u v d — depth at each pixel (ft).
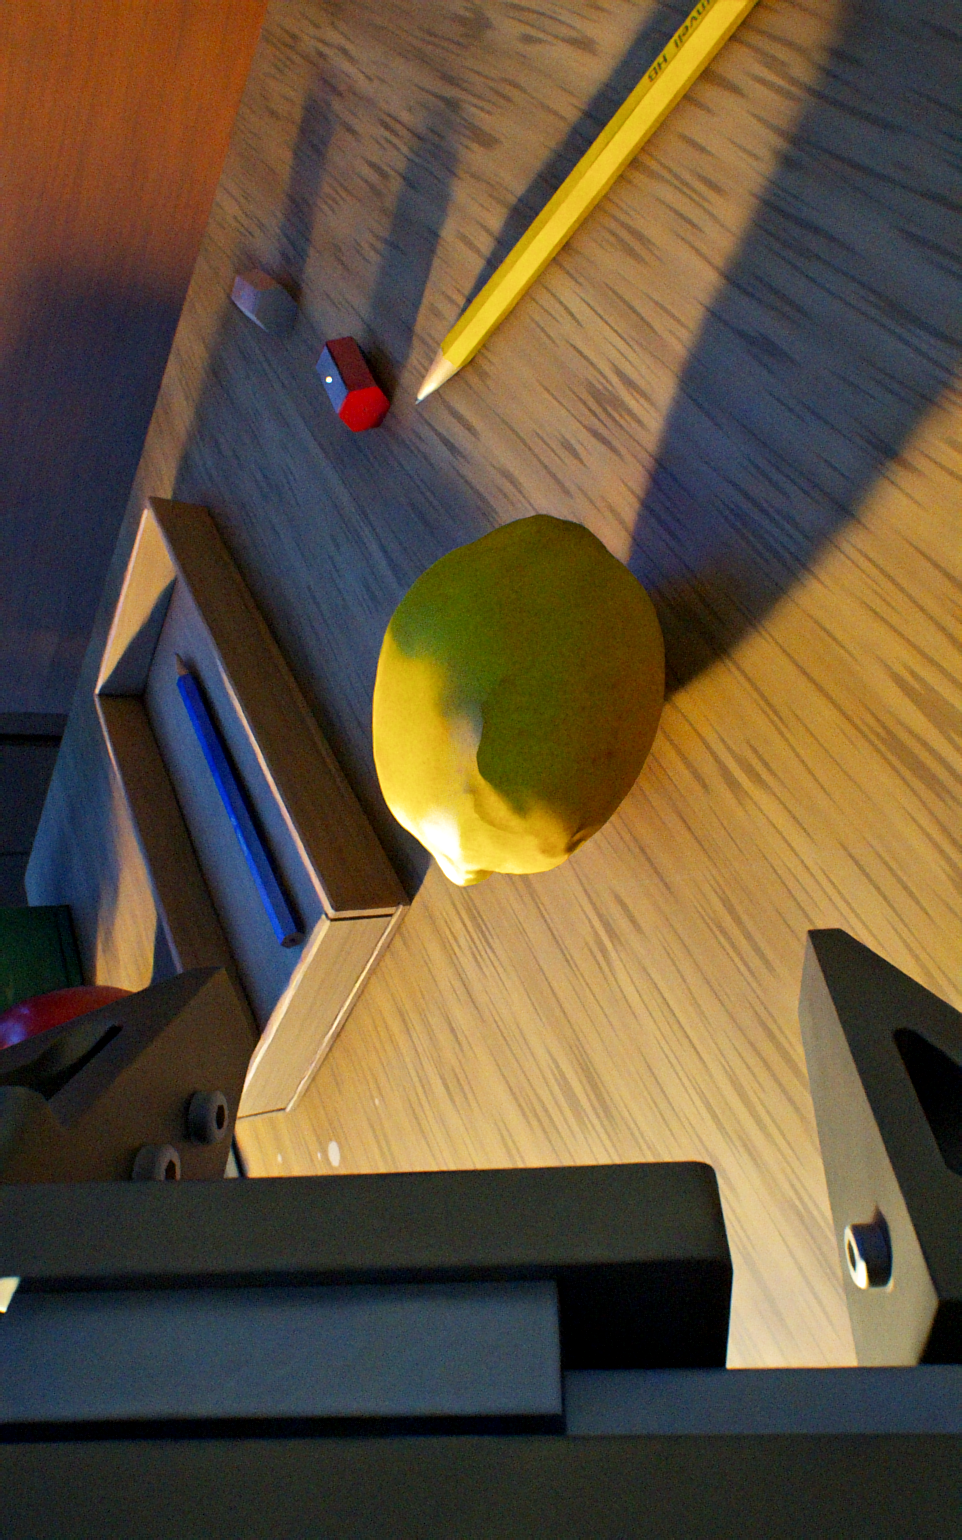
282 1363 0.210
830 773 0.519
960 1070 0.332
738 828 0.567
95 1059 0.331
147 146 1.350
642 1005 0.624
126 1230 0.230
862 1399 0.207
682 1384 0.213
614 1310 0.224
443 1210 0.225
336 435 0.979
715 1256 0.209
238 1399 0.205
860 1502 0.172
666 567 0.618
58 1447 0.195
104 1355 0.216
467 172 0.807
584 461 0.682
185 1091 0.367
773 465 0.554
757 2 0.572
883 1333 0.329
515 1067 0.724
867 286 0.509
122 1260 0.224
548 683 0.510
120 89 1.292
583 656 0.515
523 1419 0.198
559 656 0.512
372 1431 0.204
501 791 0.528
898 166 0.497
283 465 1.077
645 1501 0.176
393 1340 0.211
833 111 0.529
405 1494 0.181
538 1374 0.202
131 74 1.285
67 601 1.815
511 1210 0.223
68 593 1.804
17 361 1.478
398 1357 0.208
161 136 1.349
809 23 0.543
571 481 0.692
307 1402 0.203
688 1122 0.590
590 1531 0.173
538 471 0.722
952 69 0.476
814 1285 0.518
